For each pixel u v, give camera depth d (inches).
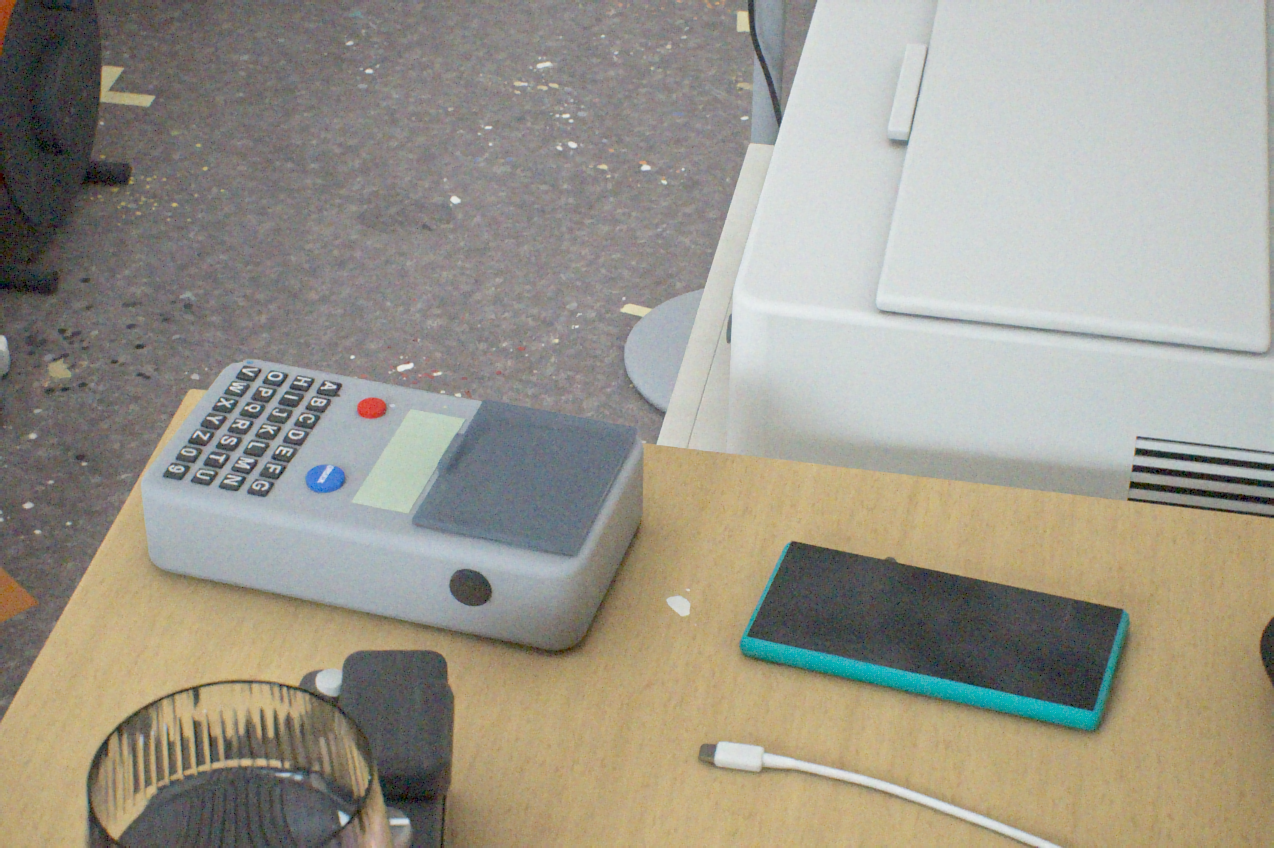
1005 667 43.83
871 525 47.65
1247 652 44.94
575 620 44.21
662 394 101.01
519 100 120.80
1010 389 50.60
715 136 118.35
